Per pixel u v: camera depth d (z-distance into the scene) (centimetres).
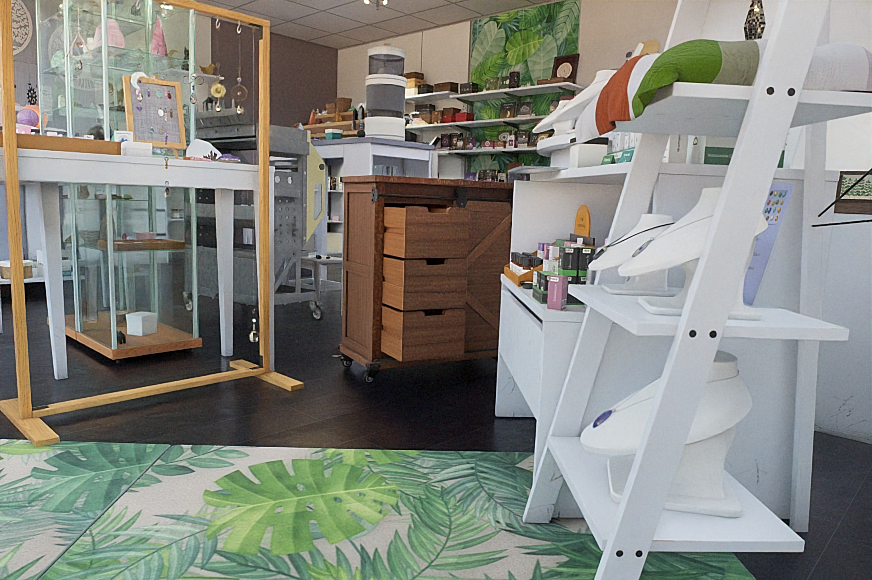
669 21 484.9
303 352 272.4
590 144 167.5
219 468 152.4
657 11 490.7
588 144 167.4
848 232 184.2
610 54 521.0
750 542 89.5
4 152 164.7
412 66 679.4
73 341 275.8
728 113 92.4
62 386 211.8
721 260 81.5
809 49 77.9
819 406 193.2
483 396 219.3
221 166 214.3
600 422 105.5
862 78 81.2
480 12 597.7
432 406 206.5
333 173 775.0
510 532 127.6
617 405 108.7
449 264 218.0
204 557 114.4
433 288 216.2
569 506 133.8
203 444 167.6
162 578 107.4
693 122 103.3
